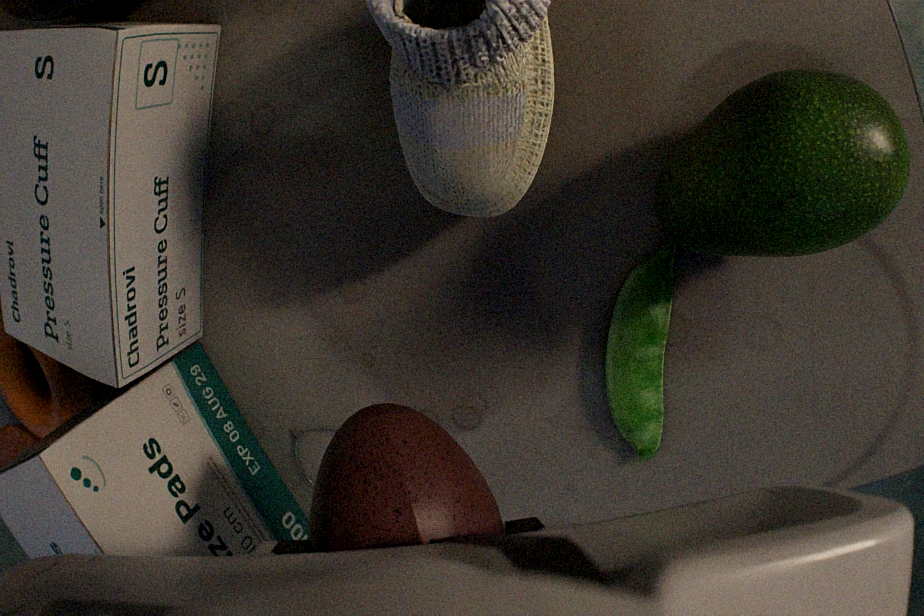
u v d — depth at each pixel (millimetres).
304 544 182
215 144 264
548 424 265
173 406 277
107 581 115
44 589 105
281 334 289
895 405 216
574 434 263
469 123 179
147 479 249
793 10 180
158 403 270
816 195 149
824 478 236
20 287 248
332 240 264
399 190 248
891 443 221
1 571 2333
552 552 87
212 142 264
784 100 151
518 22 157
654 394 241
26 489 220
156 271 254
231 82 251
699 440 248
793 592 78
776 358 226
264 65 244
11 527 243
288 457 316
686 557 81
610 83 210
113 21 257
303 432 302
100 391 349
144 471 249
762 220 164
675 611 77
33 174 221
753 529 118
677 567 79
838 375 220
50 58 199
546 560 84
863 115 141
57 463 212
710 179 172
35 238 233
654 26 198
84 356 247
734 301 224
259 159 261
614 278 235
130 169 220
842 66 181
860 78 181
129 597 106
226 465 293
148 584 115
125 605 103
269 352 295
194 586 115
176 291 272
